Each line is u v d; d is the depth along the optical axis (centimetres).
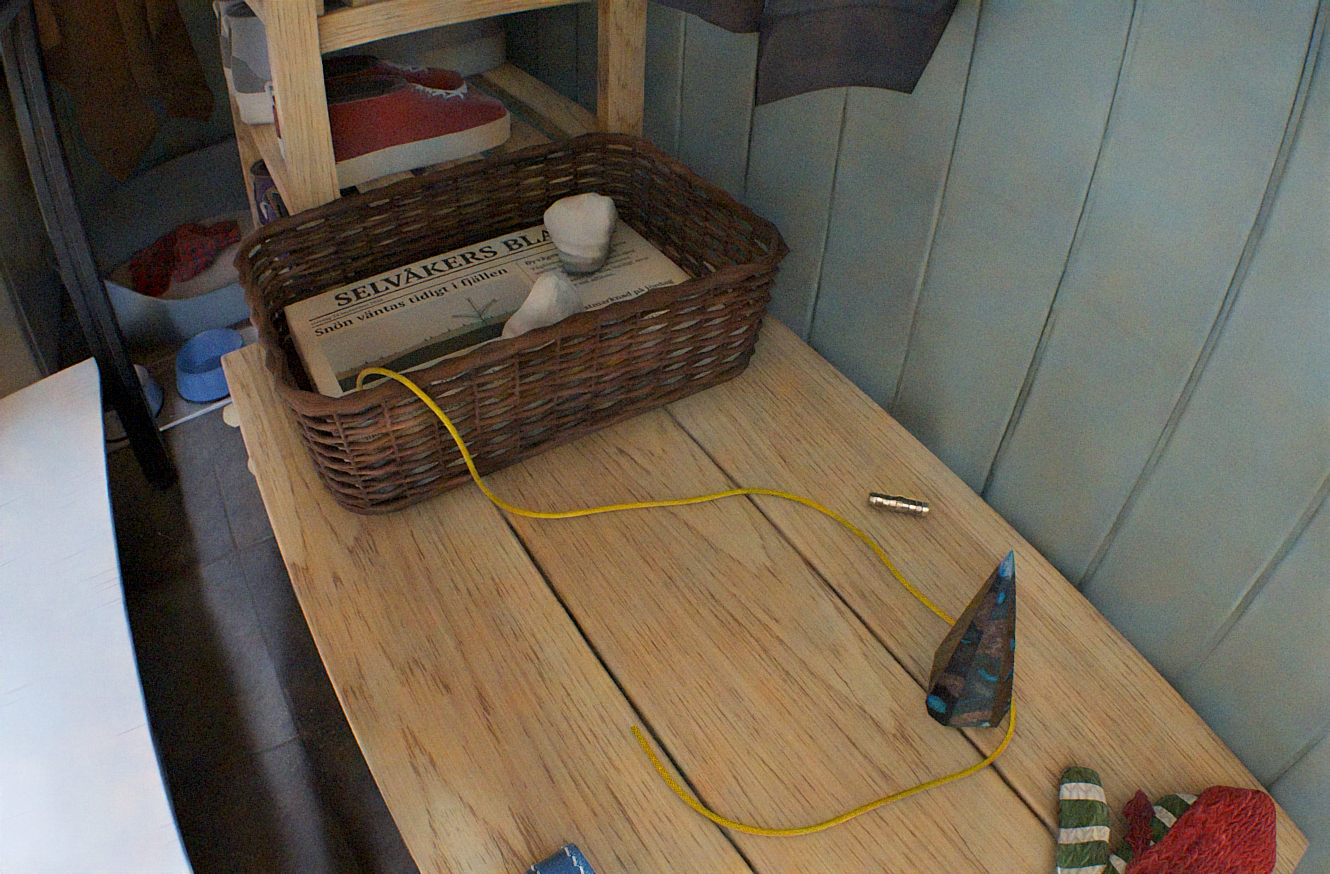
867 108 50.3
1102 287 40.2
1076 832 34.3
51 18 108.0
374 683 41.4
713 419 56.6
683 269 66.2
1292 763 35.9
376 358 54.7
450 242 64.5
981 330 49.4
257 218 105.9
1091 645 44.0
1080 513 47.0
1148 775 37.7
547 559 47.8
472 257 63.8
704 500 51.3
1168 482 40.3
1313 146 25.8
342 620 44.1
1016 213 43.5
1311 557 32.6
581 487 51.9
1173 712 40.5
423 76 72.1
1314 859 34.2
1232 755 38.0
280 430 54.6
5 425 86.6
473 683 41.9
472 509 50.3
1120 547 44.8
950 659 38.7
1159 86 32.0
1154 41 31.1
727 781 38.5
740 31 41.0
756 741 40.1
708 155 67.5
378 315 58.2
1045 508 49.6
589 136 66.2
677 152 71.6
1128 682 42.1
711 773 38.8
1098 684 42.1
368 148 64.2
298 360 59.1
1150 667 42.8
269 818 78.7
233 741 84.8
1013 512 52.3
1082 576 48.6
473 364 44.8
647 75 70.4
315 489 50.9
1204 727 39.5
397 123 64.4
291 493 50.5
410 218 61.6
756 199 64.4
